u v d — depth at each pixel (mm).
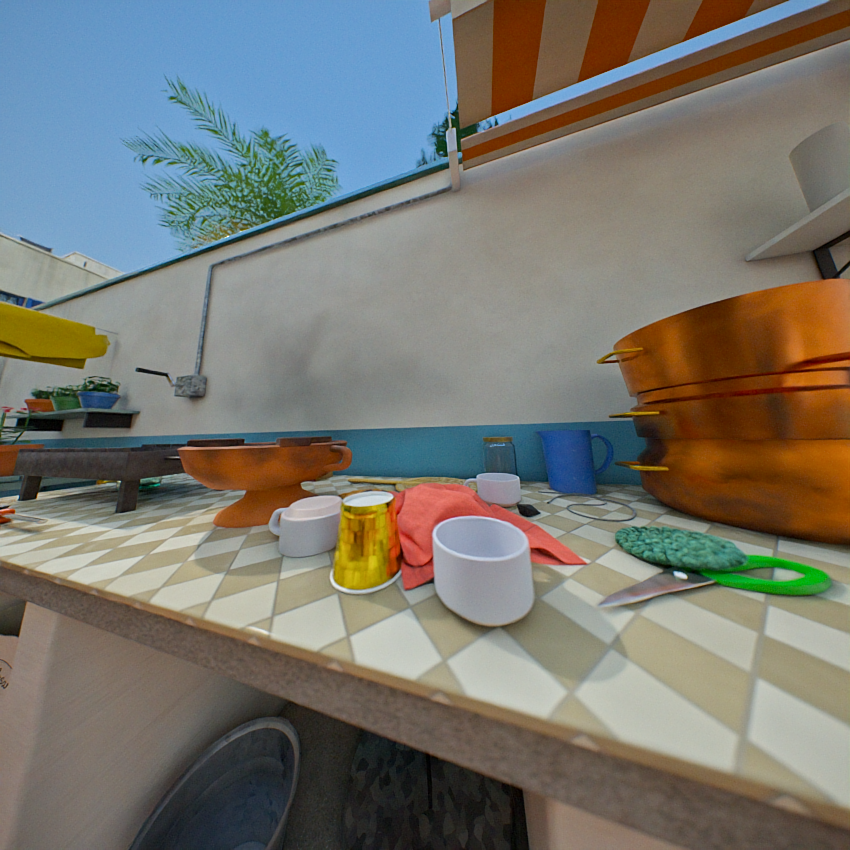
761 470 280
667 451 373
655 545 238
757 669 127
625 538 268
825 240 495
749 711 108
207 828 345
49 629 268
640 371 403
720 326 311
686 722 105
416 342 776
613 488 521
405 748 442
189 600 192
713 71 569
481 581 155
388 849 337
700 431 327
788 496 265
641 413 377
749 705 111
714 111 624
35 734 253
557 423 619
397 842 342
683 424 343
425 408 732
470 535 235
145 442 1110
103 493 592
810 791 85
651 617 164
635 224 638
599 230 663
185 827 329
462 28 539
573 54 575
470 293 747
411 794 386
